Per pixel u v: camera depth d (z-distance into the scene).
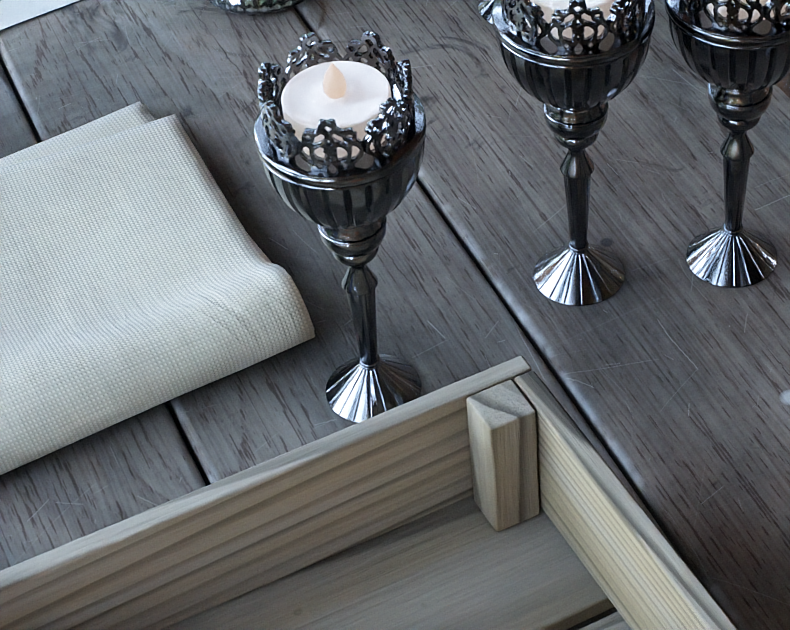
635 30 0.701
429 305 0.803
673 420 0.749
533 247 0.822
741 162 0.766
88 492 0.746
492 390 0.672
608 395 0.760
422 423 0.670
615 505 0.632
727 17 0.693
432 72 0.911
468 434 0.685
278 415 0.767
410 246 0.829
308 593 0.687
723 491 0.722
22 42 0.955
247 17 0.953
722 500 0.719
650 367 0.769
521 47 0.699
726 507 0.717
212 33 0.946
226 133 0.891
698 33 0.700
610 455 0.747
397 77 0.679
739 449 0.736
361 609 0.680
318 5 0.956
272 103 0.654
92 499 0.744
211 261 0.812
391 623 0.675
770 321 0.781
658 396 0.758
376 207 0.672
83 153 0.868
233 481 0.652
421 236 0.833
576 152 0.757
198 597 0.675
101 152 0.868
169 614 0.674
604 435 0.748
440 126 0.883
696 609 0.601
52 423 0.751
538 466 0.687
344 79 0.663
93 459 0.758
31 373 0.757
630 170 0.852
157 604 0.668
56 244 0.832
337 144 0.650
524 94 0.894
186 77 0.923
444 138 0.877
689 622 0.608
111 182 0.853
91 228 0.836
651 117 0.876
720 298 0.793
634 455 0.738
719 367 0.766
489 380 0.675
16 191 0.853
